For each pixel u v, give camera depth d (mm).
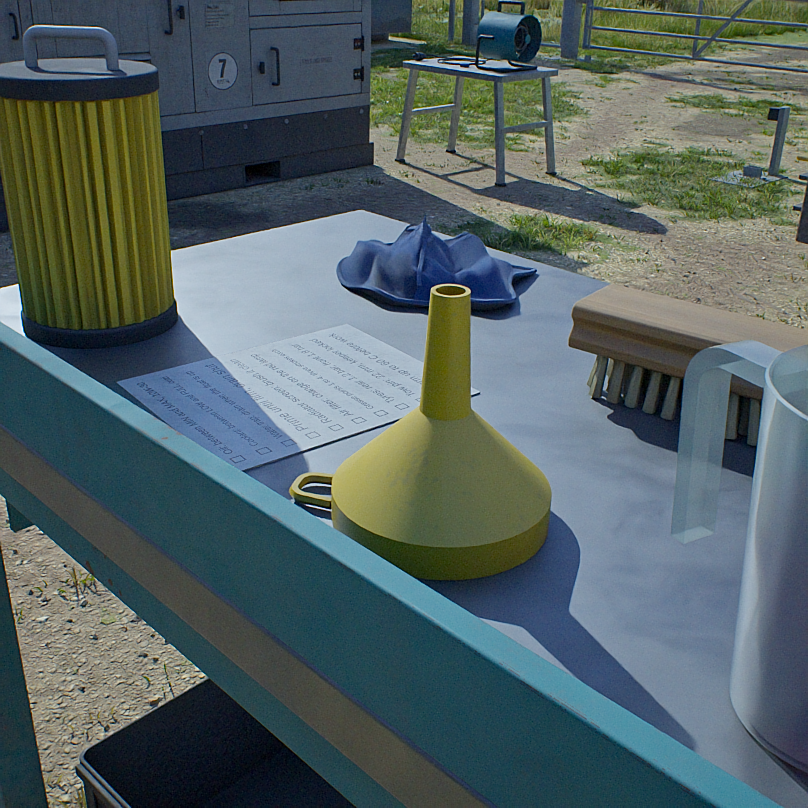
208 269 852
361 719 381
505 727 318
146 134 663
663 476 544
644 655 408
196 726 1024
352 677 377
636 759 279
